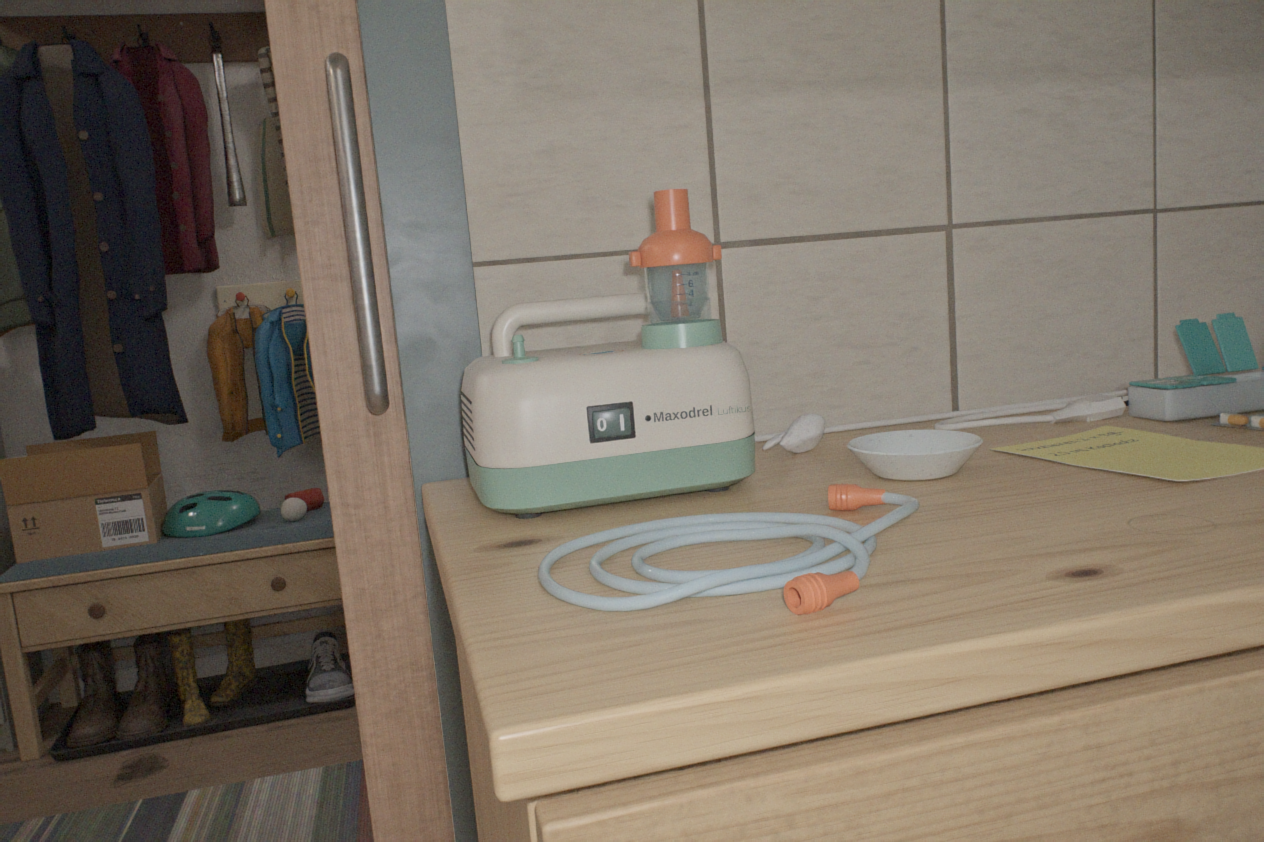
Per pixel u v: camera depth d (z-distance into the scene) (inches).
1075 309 33.86
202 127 98.29
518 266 28.96
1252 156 34.93
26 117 90.28
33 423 101.33
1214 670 15.55
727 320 30.78
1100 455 24.72
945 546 18.34
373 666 30.86
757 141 30.32
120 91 92.04
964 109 31.92
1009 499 21.33
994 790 14.38
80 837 76.53
